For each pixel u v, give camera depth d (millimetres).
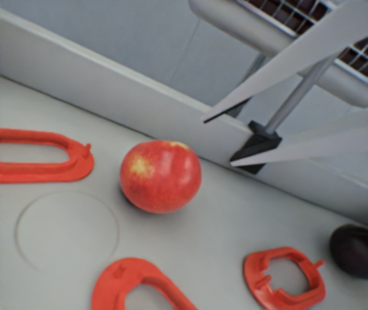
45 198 178
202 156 315
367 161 833
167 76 664
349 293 254
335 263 282
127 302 152
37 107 246
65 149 219
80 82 258
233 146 306
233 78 667
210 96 697
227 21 280
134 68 651
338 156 821
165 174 173
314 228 317
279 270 232
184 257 195
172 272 181
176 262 188
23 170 177
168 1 562
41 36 232
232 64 645
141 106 274
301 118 738
